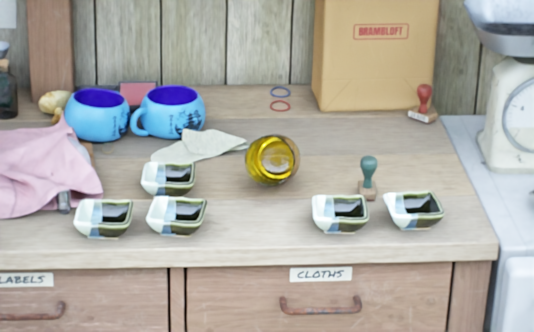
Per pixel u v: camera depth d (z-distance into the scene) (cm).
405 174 212.3
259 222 196.9
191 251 189.8
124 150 217.8
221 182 208.3
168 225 189.9
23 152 209.8
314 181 209.4
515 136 219.8
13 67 239.0
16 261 188.3
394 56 230.2
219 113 231.9
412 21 227.6
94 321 195.8
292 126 227.7
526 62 216.8
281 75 244.0
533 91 216.4
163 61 240.8
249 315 197.4
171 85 226.0
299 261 191.9
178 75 242.3
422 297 198.5
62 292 193.2
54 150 206.8
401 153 219.3
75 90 239.6
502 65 219.4
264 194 205.0
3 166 206.6
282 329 199.0
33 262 188.6
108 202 195.1
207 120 229.1
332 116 231.9
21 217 196.5
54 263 188.9
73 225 194.7
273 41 240.9
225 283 194.6
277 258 191.4
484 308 200.2
